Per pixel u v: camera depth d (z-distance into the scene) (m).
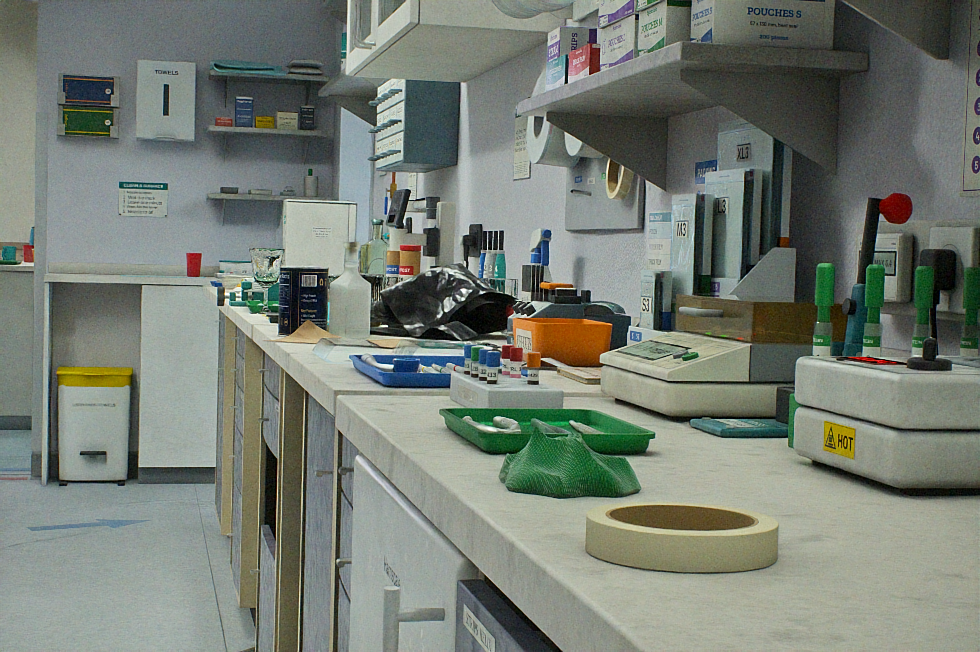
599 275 2.847
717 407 1.443
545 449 1.007
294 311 2.567
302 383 2.000
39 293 6.740
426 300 2.696
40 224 6.725
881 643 0.628
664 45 1.853
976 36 1.557
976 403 1.025
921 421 1.017
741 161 1.979
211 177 6.875
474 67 3.735
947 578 0.762
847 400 1.086
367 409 1.472
